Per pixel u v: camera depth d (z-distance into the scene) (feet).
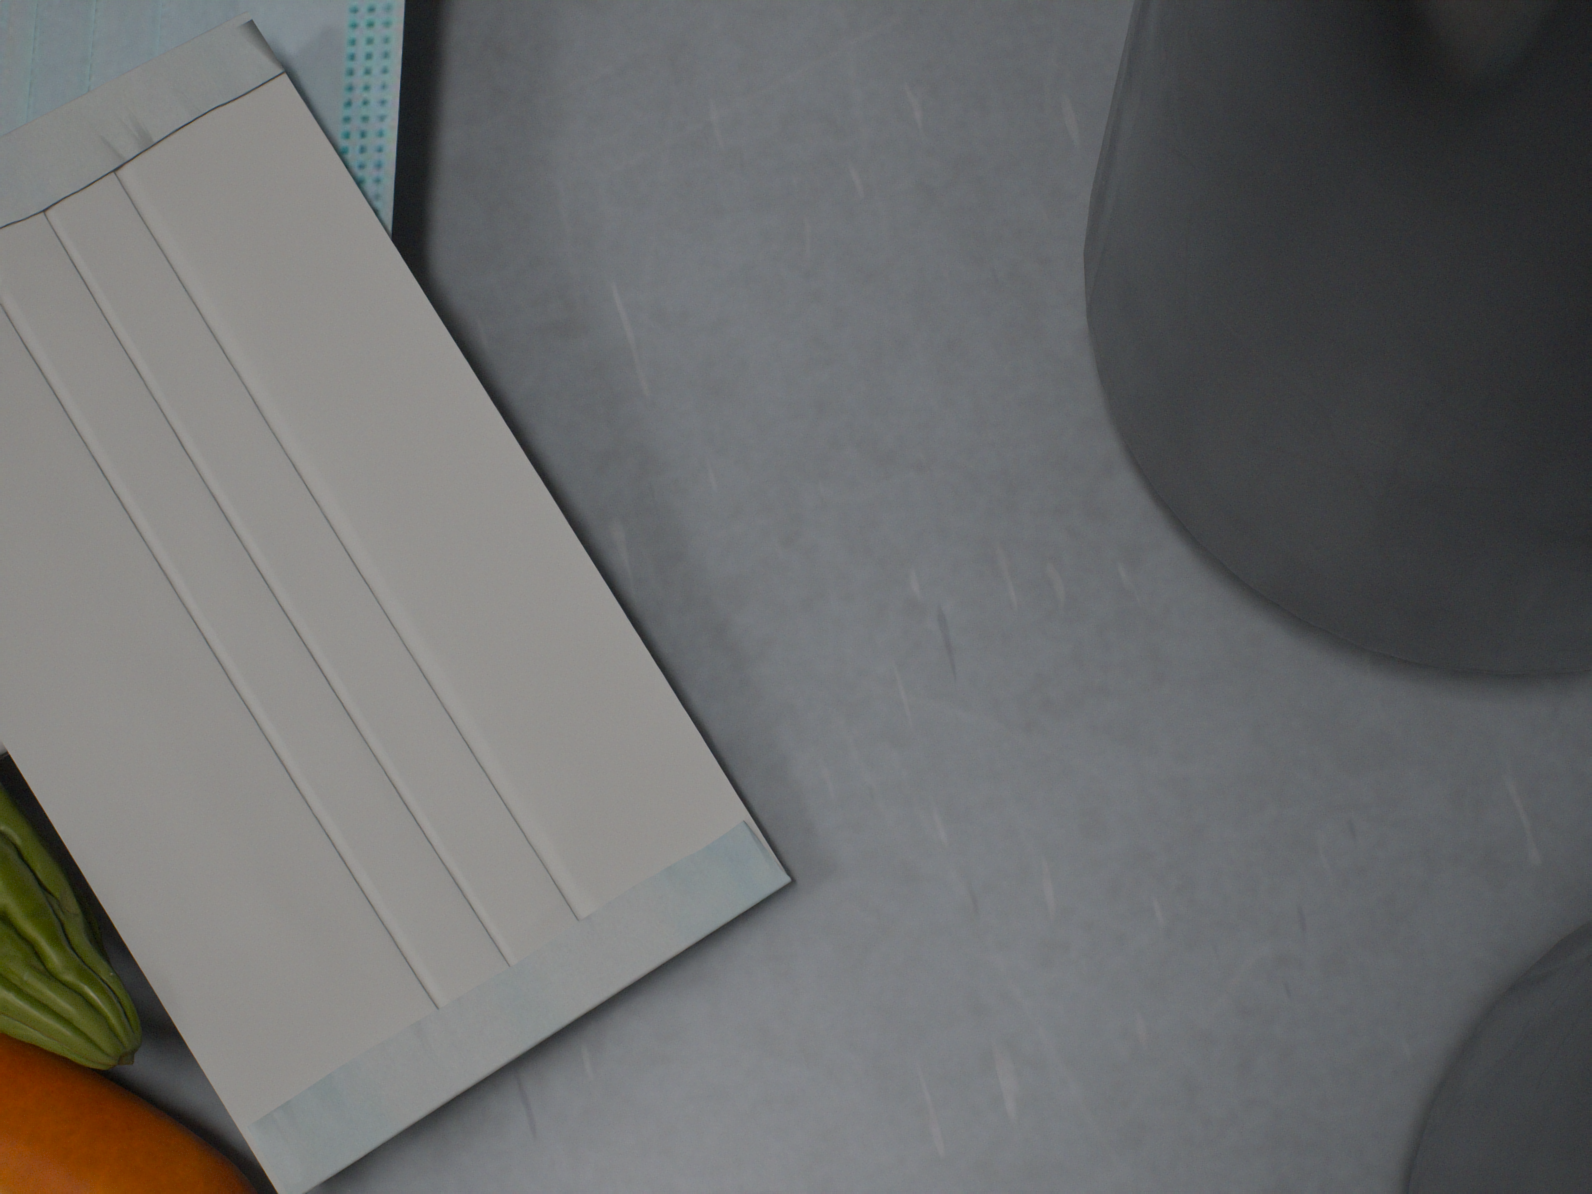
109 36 1.450
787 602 1.421
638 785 1.346
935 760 1.395
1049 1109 1.347
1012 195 1.476
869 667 1.410
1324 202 0.931
